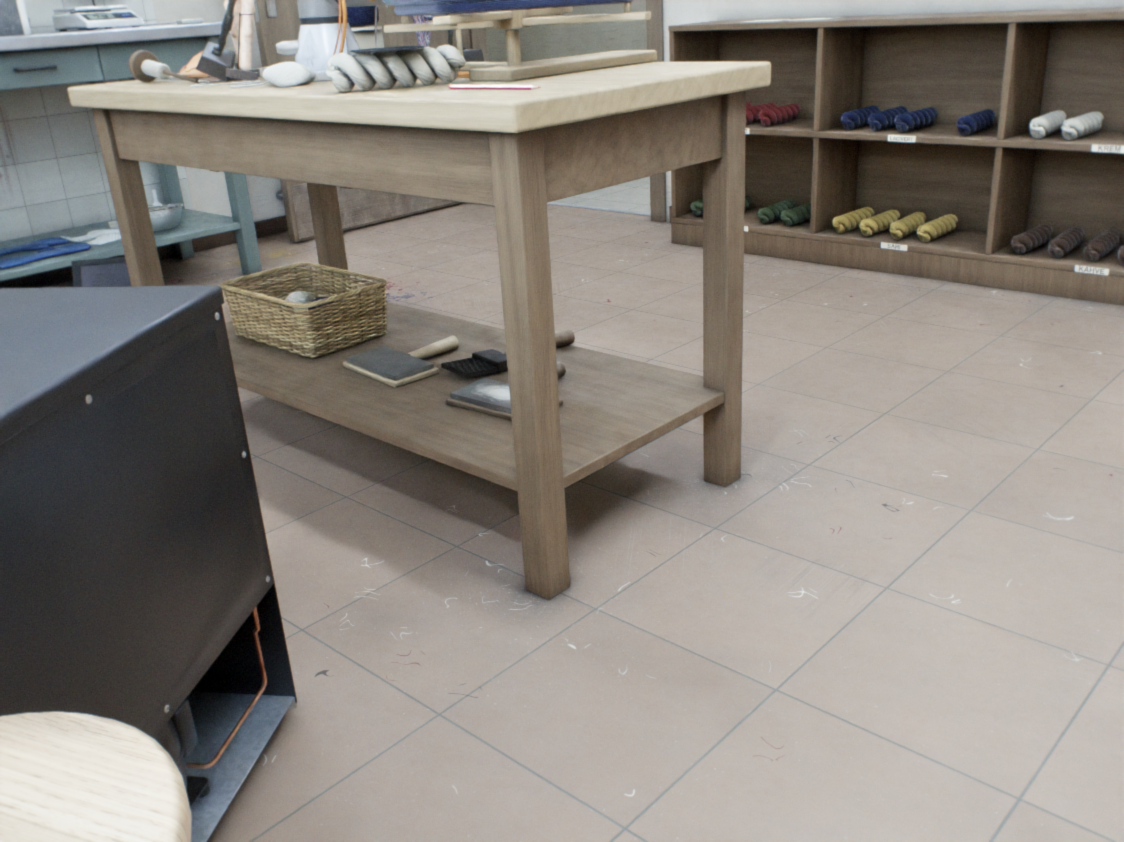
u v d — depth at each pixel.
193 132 1.966
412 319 2.474
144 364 1.045
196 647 1.148
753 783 1.255
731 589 1.660
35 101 3.682
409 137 1.542
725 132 1.738
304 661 1.543
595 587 1.688
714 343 1.899
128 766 0.679
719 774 1.273
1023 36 2.924
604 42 5.995
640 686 1.442
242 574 1.255
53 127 3.746
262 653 1.398
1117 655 1.447
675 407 1.863
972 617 1.551
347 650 1.563
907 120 3.213
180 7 3.990
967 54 3.248
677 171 3.823
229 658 1.410
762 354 2.698
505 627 1.596
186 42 3.454
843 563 1.714
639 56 1.848
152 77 2.180
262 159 1.833
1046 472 1.980
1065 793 1.212
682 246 3.868
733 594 1.646
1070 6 3.022
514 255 1.452
